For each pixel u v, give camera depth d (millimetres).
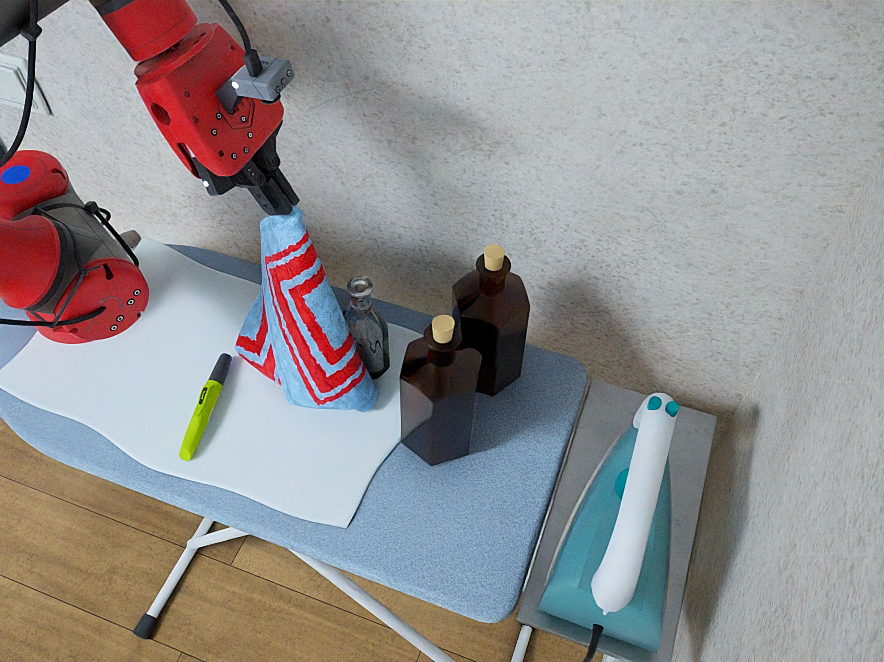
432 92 774
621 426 889
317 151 895
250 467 839
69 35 898
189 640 1584
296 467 839
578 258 874
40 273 716
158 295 985
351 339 843
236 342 900
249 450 851
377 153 864
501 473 837
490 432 867
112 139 1014
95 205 823
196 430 847
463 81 752
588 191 798
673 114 698
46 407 883
